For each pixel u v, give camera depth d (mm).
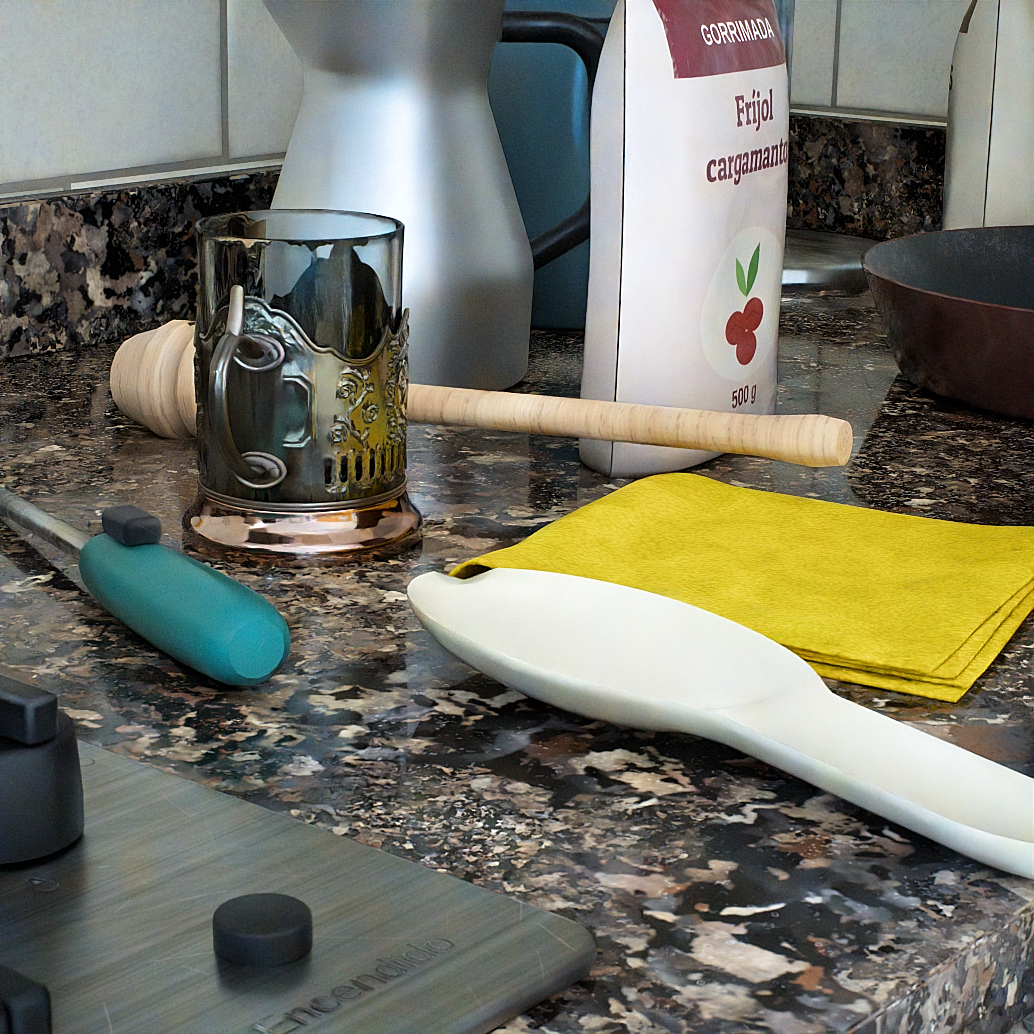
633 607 668
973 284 1115
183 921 476
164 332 889
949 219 1155
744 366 881
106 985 449
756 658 634
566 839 534
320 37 943
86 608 693
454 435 910
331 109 950
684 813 550
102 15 1068
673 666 638
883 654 643
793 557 737
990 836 505
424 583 650
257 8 1142
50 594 705
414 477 847
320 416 729
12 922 474
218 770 571
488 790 562
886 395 993
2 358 1025
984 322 931
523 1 1076
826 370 1041
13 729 498
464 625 642
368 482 744
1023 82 1125
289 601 703
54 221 1034
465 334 956
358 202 943
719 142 834
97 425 916
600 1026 449
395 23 928
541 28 977
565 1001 458
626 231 829
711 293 847
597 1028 448
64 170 1067
